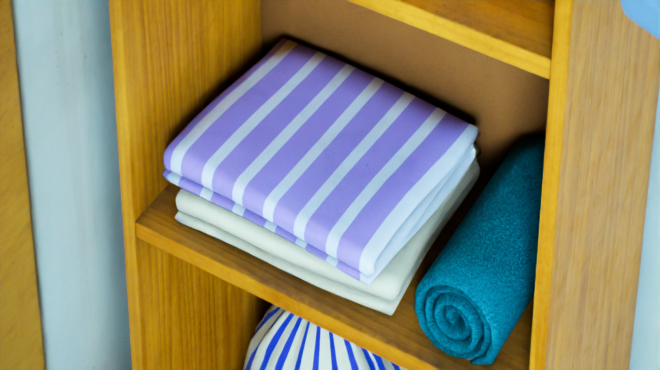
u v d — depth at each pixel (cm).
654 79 188.0
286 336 209.6
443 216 199.3
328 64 209.9
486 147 206.6
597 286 186.9
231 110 203.2
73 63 190.3
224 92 205.9
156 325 212.2
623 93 178.3
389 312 189.9
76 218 198.2
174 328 216.5
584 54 163.2
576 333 183.7
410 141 198.6
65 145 192.7
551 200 166.7
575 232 174.4
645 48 181.9
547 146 164.4
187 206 198.8
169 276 212.2
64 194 194.8
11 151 180.5
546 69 161.1
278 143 198.7
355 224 188.2
